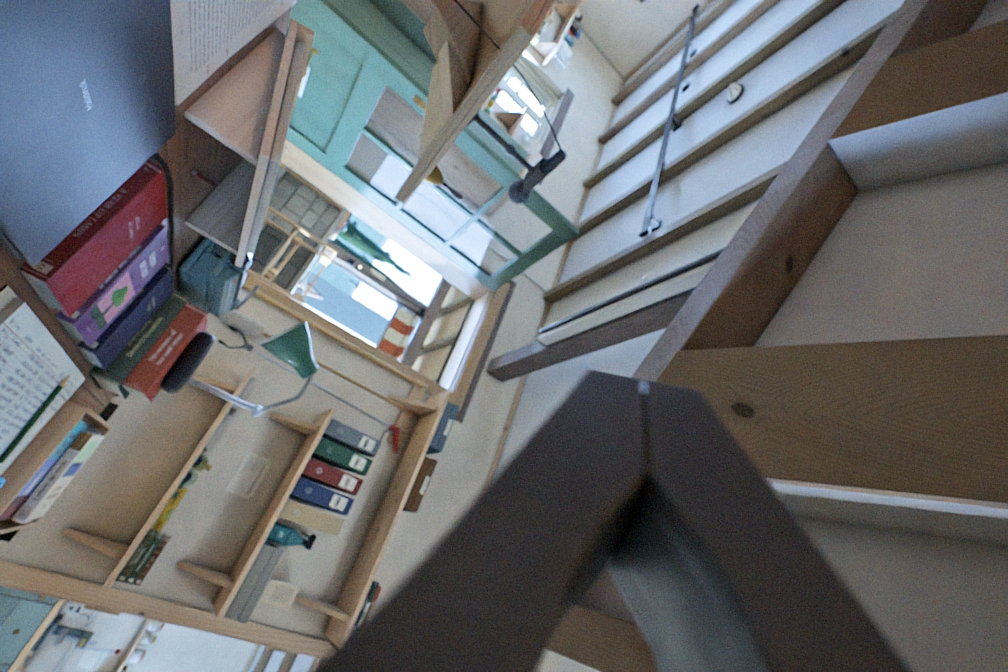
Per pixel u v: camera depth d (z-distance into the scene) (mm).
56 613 3399
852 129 891
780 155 2460
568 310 3471
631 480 56
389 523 2340
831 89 2413
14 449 724
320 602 2252
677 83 3831
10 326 502
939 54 883
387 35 2952
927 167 895
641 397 69
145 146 506
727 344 869
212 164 794
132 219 584
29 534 1758
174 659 4100
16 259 464
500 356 3179
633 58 5182
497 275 3261
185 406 2145
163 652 4067
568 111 4580
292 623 2205
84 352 773
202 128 611
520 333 3517
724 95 3305
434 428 2568
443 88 919
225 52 566
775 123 2645
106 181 478
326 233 5480
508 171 2476
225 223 878
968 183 860
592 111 4848
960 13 1045
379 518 2485
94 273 578
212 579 1920
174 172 676
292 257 5191
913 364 605
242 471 2222
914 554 609
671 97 4056
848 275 882
